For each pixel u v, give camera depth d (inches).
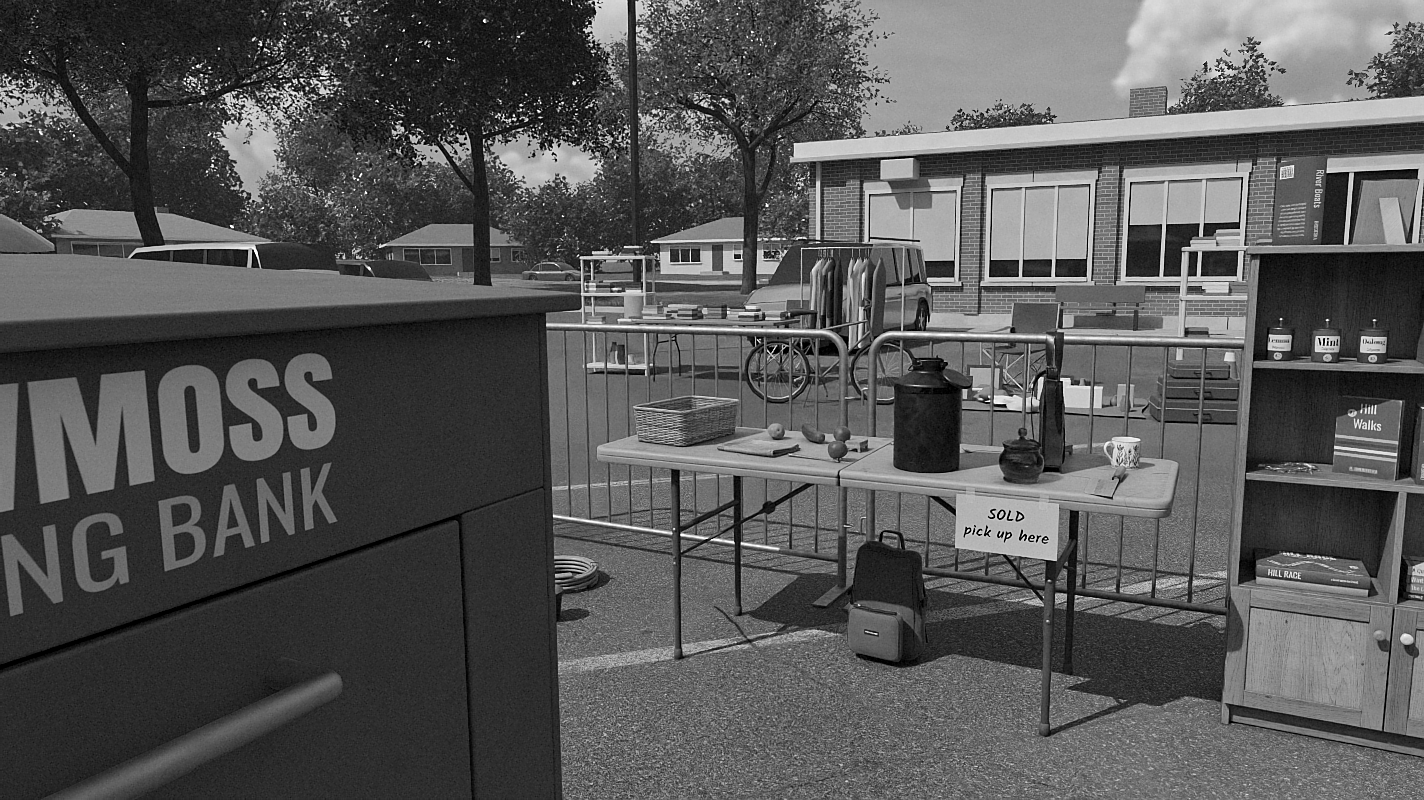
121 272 33.21
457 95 1333.87
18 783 18.97
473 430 30.06
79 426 19.60
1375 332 101.62
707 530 195.91
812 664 129.38
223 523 22.59
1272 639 107.58
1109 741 107.72
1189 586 134.97
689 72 1271.77
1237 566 108.81
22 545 18.80
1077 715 114.00
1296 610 105.91
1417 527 108.89
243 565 23.14
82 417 19.64
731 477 245.16
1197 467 132.54
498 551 31.45
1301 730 108.49
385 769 27.57
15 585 18.71
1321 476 105.25
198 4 1041.40
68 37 1084.85
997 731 110.29
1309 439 112.76
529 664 33.23
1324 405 111.63
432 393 28.40
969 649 133.90
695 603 153.36
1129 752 105.25
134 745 21.01
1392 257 106.83
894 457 115.81
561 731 111.33
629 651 134.40
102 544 20.16
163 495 21.28
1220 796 96.40
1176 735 108.93
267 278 33.36
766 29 1236.63
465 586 30.23
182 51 1061.67
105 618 20.30
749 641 137.56
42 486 19.04
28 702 19.05
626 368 174.77
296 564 24.49
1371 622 102.71
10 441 18.49
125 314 19.25
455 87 1353.11
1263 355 112.23
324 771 25.64
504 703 32.15
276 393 23.69
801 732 110.52
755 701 118.53
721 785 99.38
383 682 27.32
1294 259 111.20
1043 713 108.78
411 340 27.55
